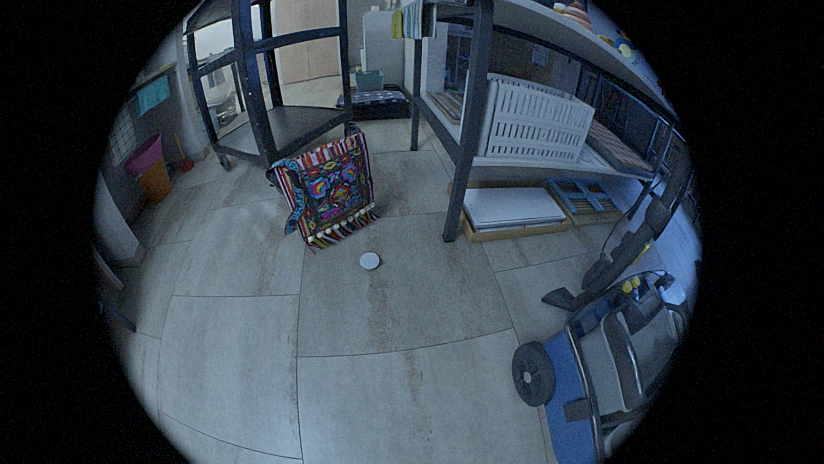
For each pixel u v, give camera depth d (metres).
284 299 0.666
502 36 2.525
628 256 0.326
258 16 2.118
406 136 1.356
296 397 0.477
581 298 0.475
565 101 0.461
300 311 0.643
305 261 0.761
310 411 0.456
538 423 0.409
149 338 0.481
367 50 1.731
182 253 0.764
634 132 1.823
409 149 1.245
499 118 0.506
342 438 0.416
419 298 0.680
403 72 1.944
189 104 1.025
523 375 0.482
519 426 0.414
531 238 0.832
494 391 0.491
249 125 1.164
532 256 0.775
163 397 0.353
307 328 0.610
